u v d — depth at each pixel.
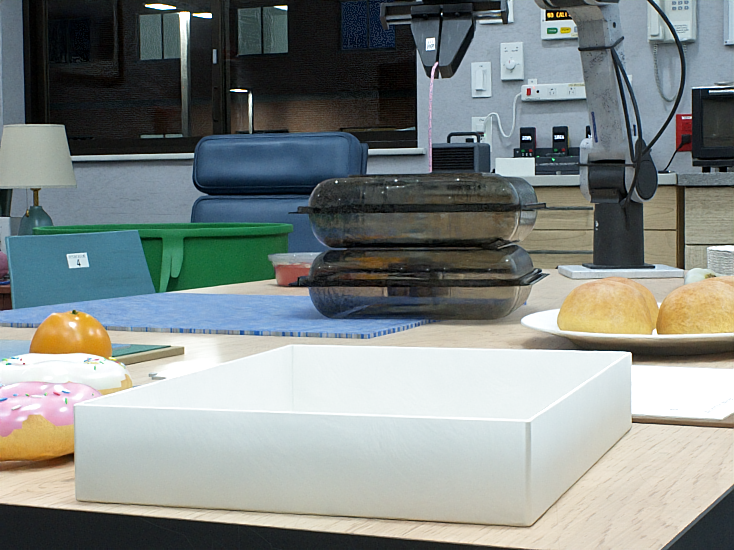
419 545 0.566
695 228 4.427
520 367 0.834
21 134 4.720
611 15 2.133
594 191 2.196
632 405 0.872
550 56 5.089
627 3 4.976
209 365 1.136
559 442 0.633
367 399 0.862
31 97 6.093
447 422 0.590
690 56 4.904
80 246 2.414
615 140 2.166
